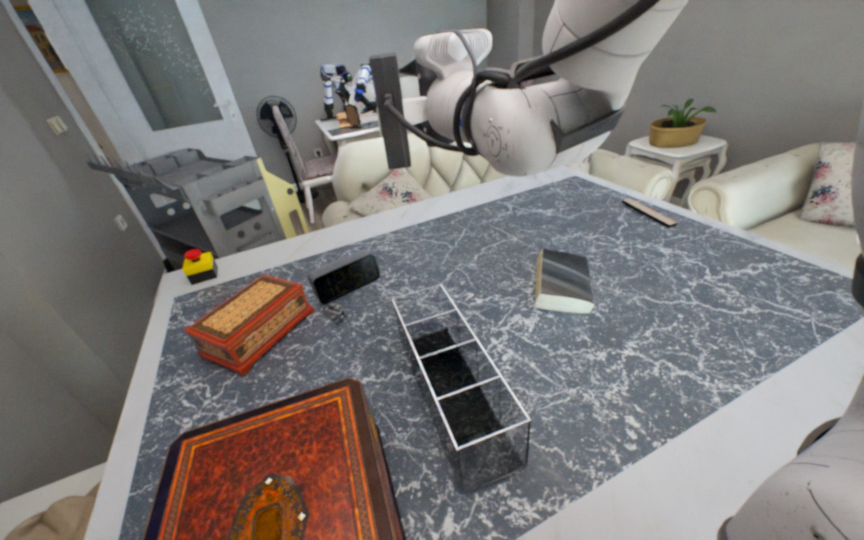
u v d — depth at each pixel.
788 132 2.176
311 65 3.703
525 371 0.657
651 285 0.815
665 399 0.583
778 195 1.863
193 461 0.443
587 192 1.248
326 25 3.590
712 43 2.387
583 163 2.247
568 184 1.320
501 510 0.478
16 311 1.235
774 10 2.065
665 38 2.641
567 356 0.675
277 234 1.747
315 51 3.658
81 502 0.960
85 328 1.404
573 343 0.699
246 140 3.489
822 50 1.942
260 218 1.654
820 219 1.757
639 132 3.061
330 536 0.362
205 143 3.369
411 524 0.475
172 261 1.981
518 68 0.304
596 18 0.207
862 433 0.197
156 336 0.851
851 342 0.636
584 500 0.478
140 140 3.169
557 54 0.226
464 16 4.052
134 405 0.688
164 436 0.624
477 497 0.493
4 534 0.951
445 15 3.971
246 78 3.542
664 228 1.006
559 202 1.207
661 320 0.725
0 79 1.735
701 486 0.477
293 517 0.380
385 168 2.062
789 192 1.888
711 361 0.633
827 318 0.685
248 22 3.344
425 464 0.538
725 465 0.495
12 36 1.939
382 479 0.402
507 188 1.350
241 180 1.540
